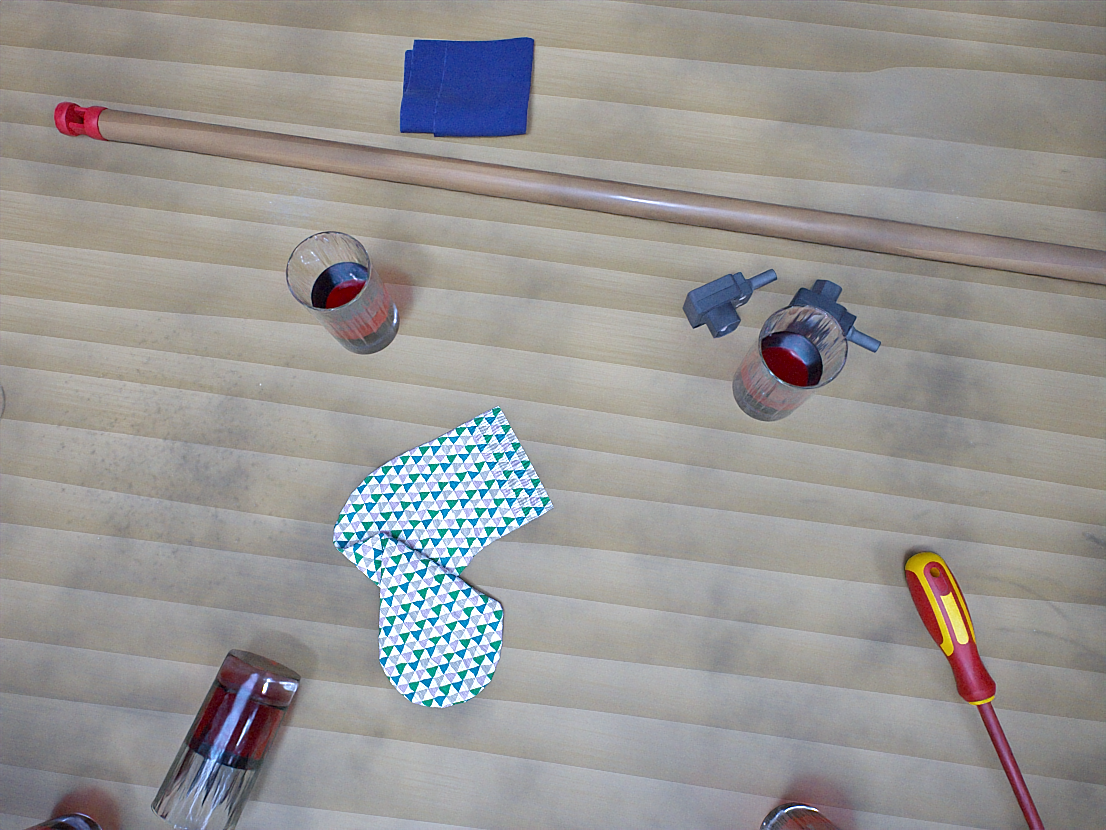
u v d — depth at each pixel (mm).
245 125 722
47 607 638
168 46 741
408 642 621
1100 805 589
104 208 709
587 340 672
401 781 605
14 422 670
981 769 596
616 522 640
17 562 646
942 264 678
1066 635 614
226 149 692
